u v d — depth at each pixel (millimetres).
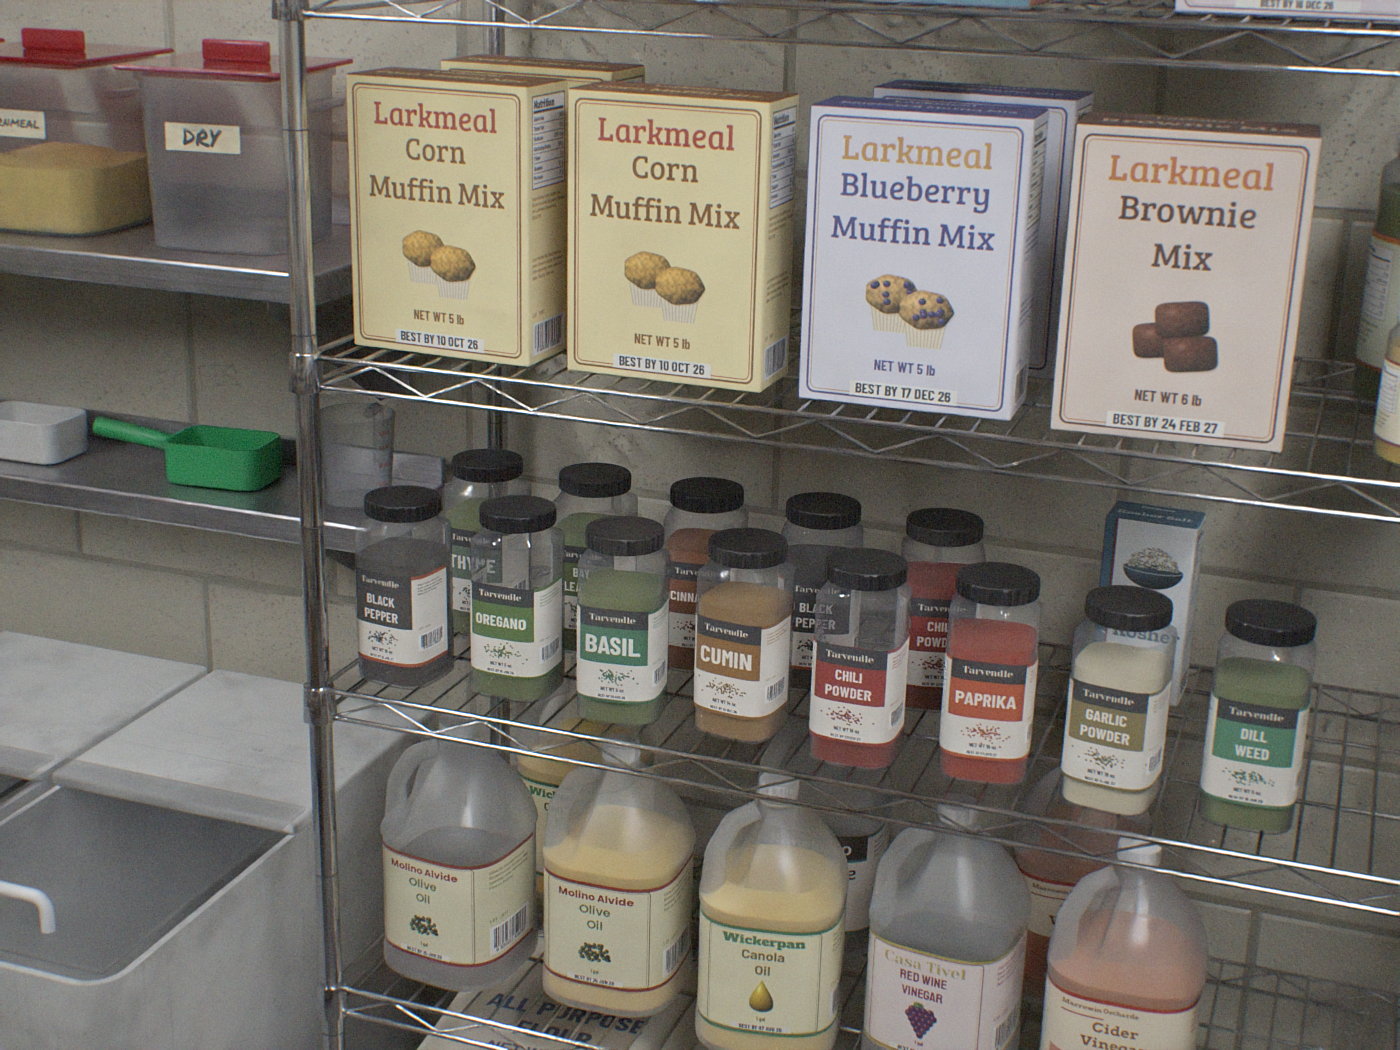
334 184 2385
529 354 1874
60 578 2722
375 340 1936
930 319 1729
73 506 2409
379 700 2002
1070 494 2180
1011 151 1661
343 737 2426
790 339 2034
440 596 2019
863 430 2242
